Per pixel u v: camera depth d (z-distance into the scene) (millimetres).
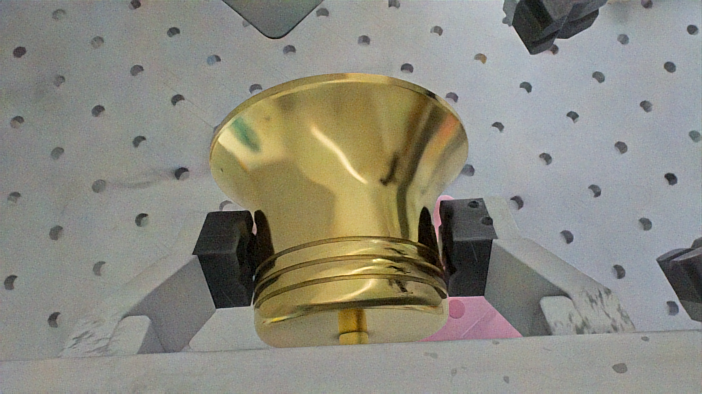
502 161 426
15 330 380
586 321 79
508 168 425
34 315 384
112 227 404
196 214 112
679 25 468
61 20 455
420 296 95
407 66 456
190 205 410
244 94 439
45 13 457
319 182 103
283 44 453
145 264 396
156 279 95
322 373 66
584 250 407
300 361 68
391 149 106
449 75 448
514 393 62
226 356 70
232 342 381
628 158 430
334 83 100
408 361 67
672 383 61
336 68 448
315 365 67
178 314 100
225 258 102
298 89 101
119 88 438
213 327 384
